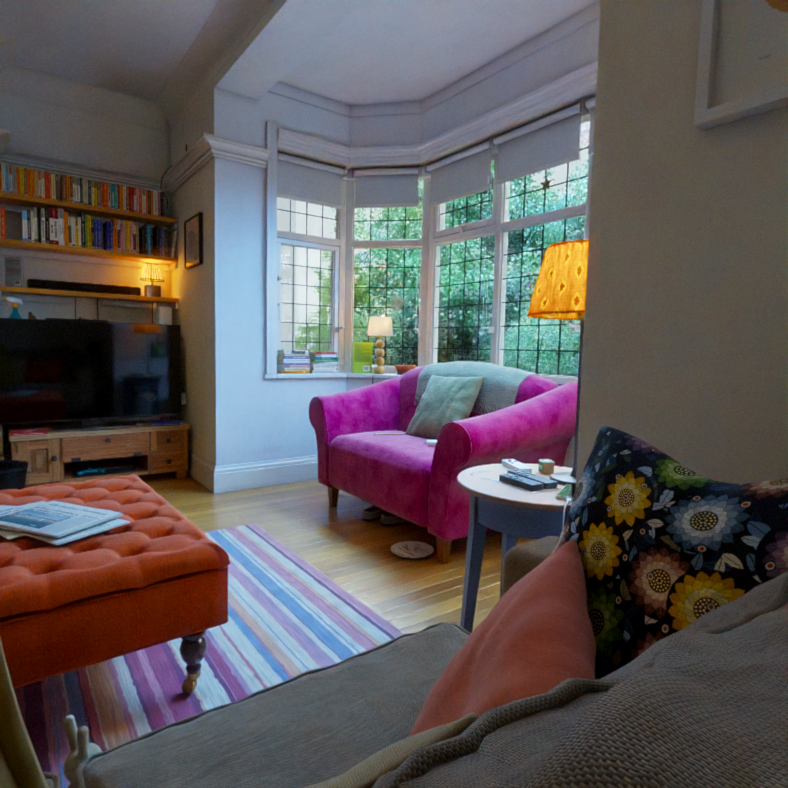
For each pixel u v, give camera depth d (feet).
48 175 11.377
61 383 11.047
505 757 0.634
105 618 3.989
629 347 3.682
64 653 3.837
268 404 11.663
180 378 12.428
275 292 11.503
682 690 0.588
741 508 1.707
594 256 3.877
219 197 10.696
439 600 6.586
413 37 9.475
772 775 0.468
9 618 3.678
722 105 3.061
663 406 3.504
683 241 3.369
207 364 11.361
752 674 0.655
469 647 1.943
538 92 9.220
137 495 6.019
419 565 7.634
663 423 3.508
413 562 7.735
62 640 3.821
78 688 4.749
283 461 11.949
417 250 12.332
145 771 2.097
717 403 3.238
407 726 2.354
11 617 3.691
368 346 12.841
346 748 2.218
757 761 0.487
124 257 12.429
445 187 11.762
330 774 2.086
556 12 8.688
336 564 7.605
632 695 0.555
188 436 12.728
